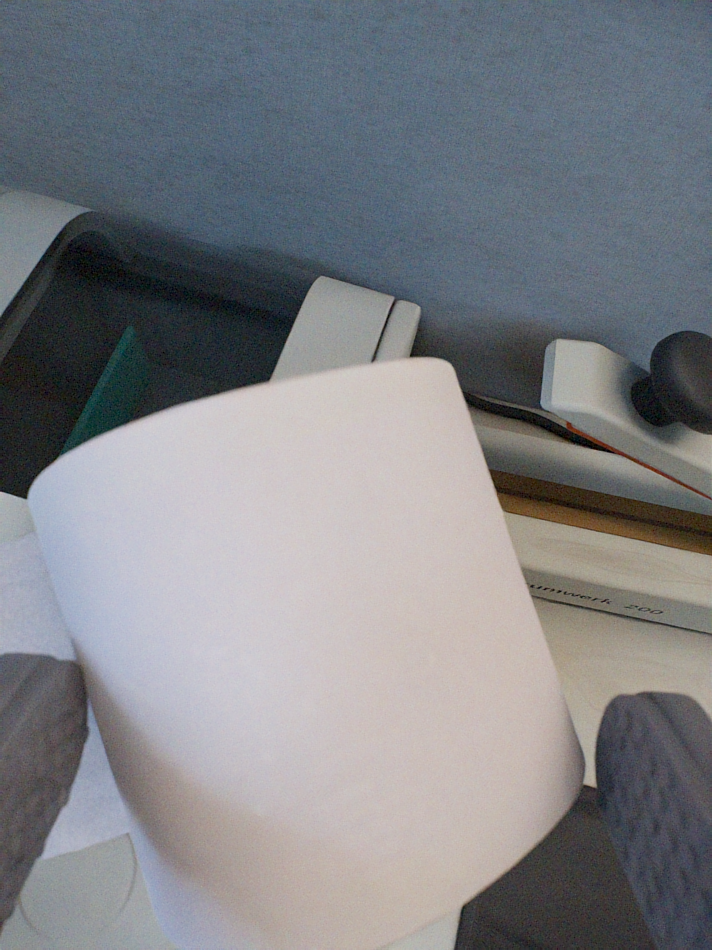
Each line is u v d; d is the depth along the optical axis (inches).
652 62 9.17
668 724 3.56
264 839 3.15
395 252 13.82
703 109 9.60
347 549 3.37
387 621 3.38
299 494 3.32
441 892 3.22
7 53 11.54
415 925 3.16
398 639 3.39
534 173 11.27
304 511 3.32
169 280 12.40
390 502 3.54
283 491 3.29
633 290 13.23
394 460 3.62
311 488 3.35
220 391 15.58
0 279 9.32
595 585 12.75
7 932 11.57
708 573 12.81
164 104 11.75
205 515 3.21
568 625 14.50
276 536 3.25
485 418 16.39
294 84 10.78
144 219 14.73
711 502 13.42
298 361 9.17
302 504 3.32
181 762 3.28
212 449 3.24
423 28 9.48
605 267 12.84
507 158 11.12
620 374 9.09
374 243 13.73
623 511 13.11
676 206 11.21
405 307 10.02
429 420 3.87
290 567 3.25
